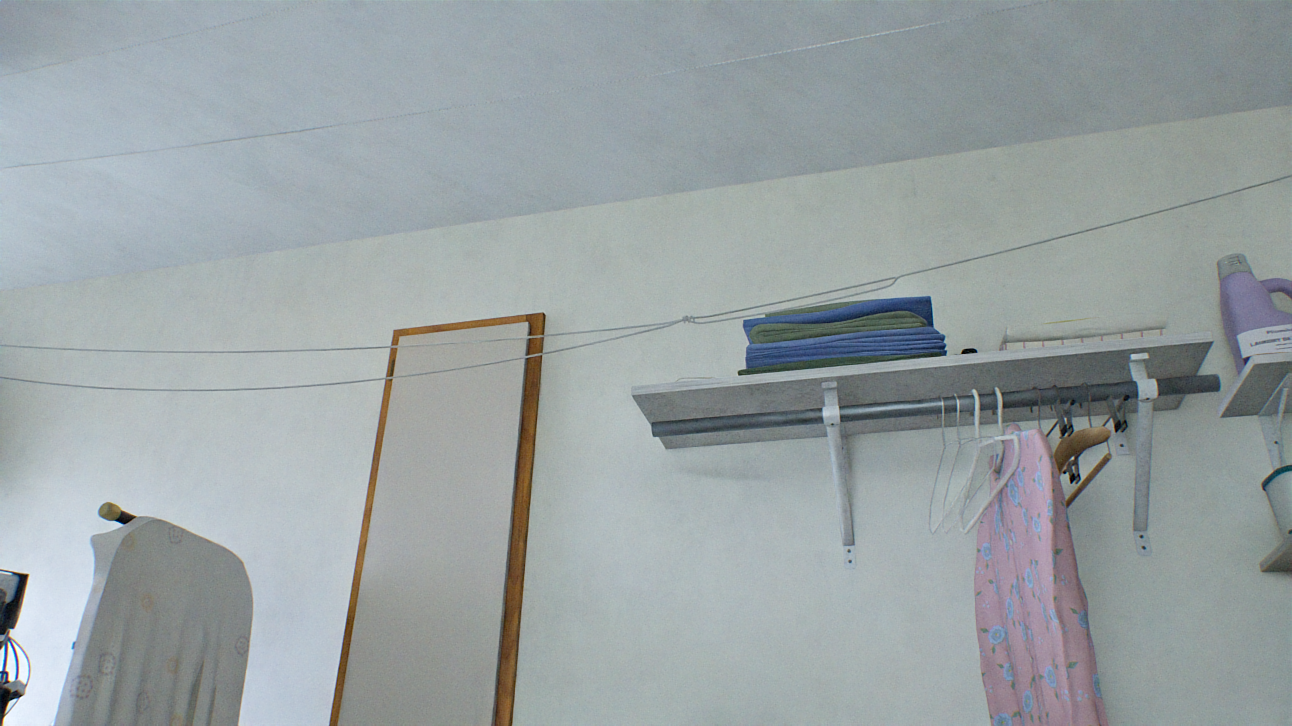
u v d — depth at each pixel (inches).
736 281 94.15
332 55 84.69
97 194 103.72
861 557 79.02
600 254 100.00
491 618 83.64
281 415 101.54
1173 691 68.96
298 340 105.60
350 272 108.10
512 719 80.46
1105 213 87.07
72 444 107.49
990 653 71.97
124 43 84.07
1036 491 60.72
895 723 72.79
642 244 99.16
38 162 99.10
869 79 85.59
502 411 92.87
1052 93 86.55
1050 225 87.97
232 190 102.47
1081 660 53.23
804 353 75.20
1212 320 80.17
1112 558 73.97
